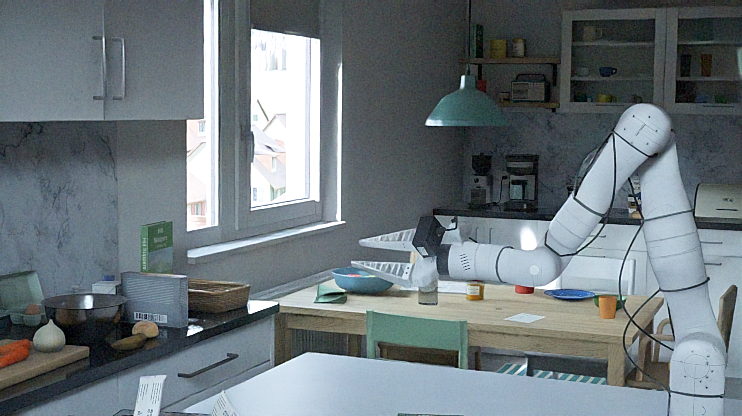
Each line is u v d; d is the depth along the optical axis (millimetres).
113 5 2931
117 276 3570
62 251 3300
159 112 3161
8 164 3060
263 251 4553
